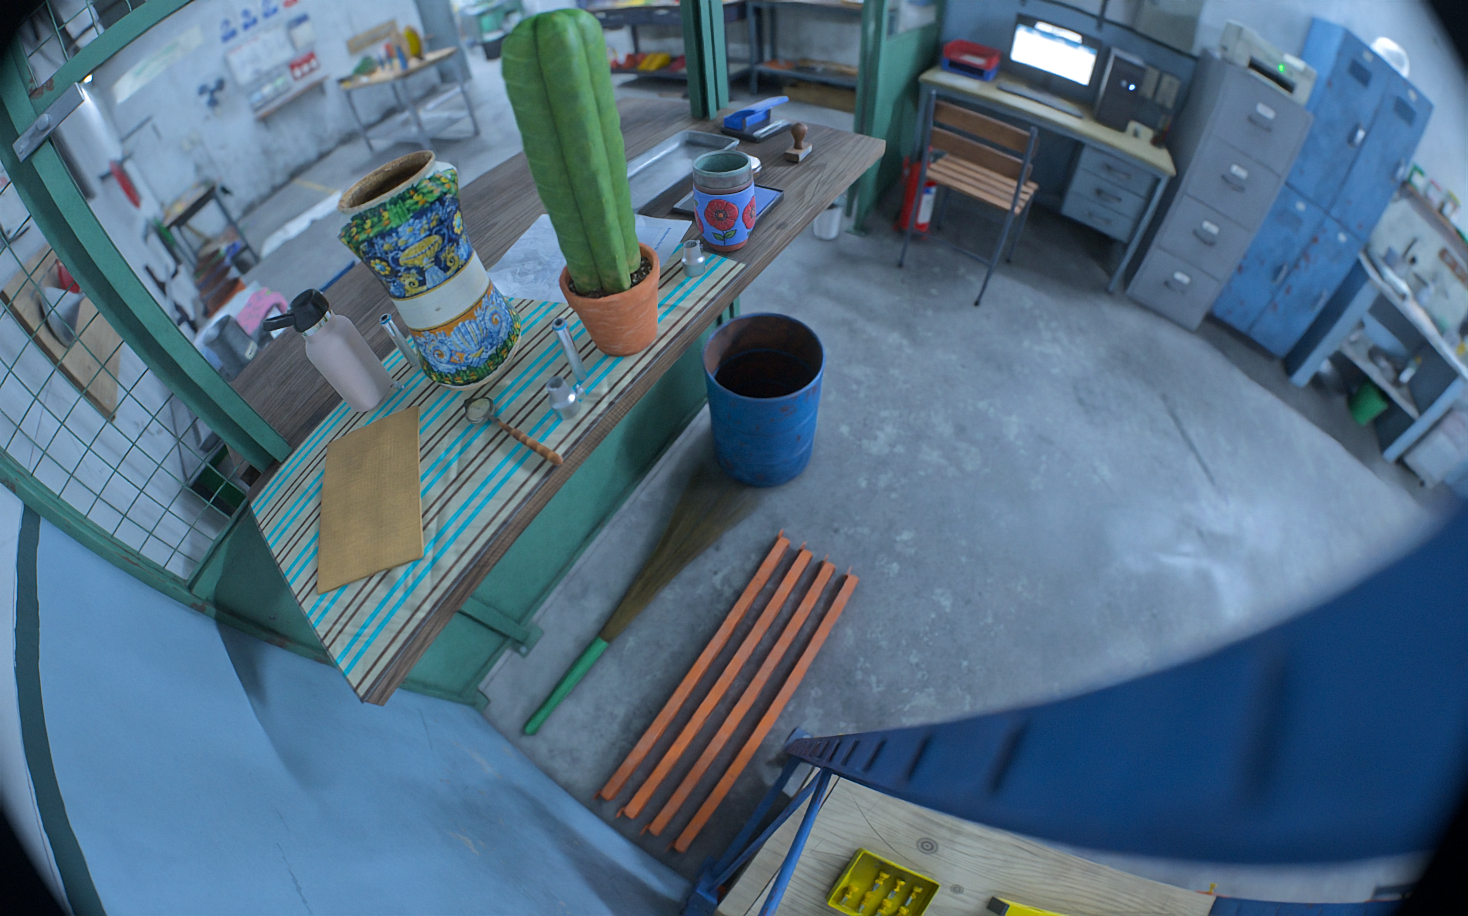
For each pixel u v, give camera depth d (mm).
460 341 501
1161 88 1552
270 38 2957
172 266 1924
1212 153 1298
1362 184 847
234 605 513
